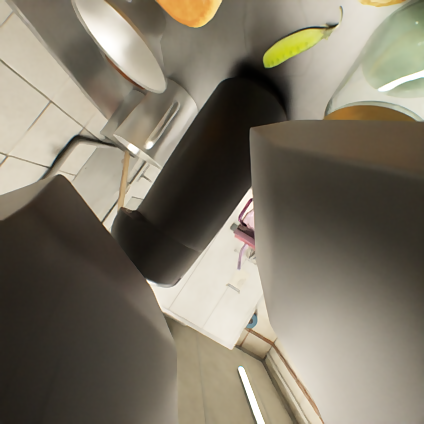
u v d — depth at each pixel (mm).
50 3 320
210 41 253
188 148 252
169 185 246
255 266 2755
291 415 3296
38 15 316
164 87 295
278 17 185
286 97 262
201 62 297
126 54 304
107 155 826
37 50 365
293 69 221
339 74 198
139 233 242
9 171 466
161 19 260
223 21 220
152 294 81
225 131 244
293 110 274
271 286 57
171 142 403
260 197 51
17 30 323
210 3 151
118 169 1014
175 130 398
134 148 472
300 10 170
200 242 261
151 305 70
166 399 58
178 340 3348
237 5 196
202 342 3731
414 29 141
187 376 2738
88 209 55
